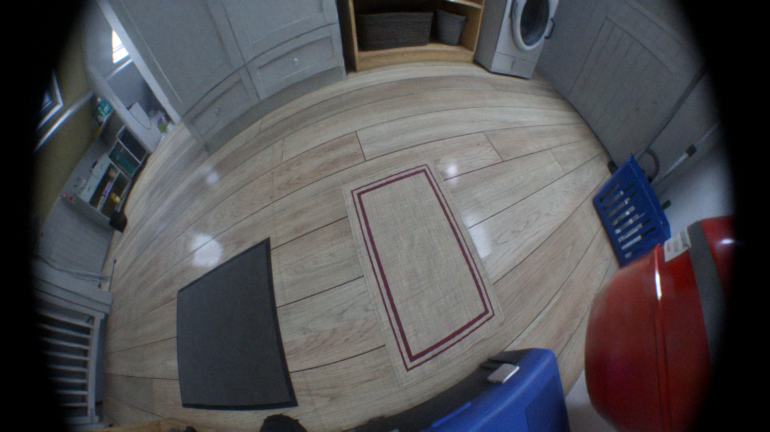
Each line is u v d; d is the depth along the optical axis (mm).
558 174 537
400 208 486
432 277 414
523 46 666
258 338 360
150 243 510
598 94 577
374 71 834
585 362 137
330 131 631
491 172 532
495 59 795
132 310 334
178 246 486
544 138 629
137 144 935
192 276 430
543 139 624
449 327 369
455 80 793
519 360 222
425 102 686
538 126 667
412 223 468
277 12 411
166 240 506
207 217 529
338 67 752
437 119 636
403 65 862
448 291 399
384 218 477
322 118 674
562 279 374
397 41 786
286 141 637
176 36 211
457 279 408
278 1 377
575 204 475
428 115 647
